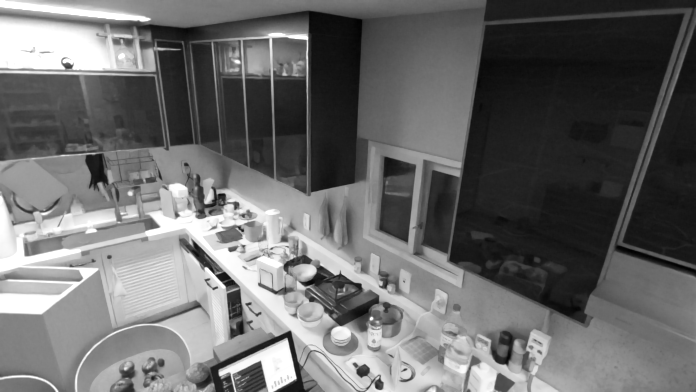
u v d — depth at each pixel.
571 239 1.018
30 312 1.862
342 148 2.051
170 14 2.056
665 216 0.852
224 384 1.432
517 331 1.578
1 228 2.387
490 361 1.642
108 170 2.904
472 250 1.268
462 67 1.527
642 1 0.809
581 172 0.965
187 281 3.189
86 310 2.181
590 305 0.911
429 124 1.710
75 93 2.496
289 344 1.614
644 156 0.867
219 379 1.422
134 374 1.993
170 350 2.183
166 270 3.040
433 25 1.589
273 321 2.097
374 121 1.974
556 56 0.954
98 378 1.958
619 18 0.842
